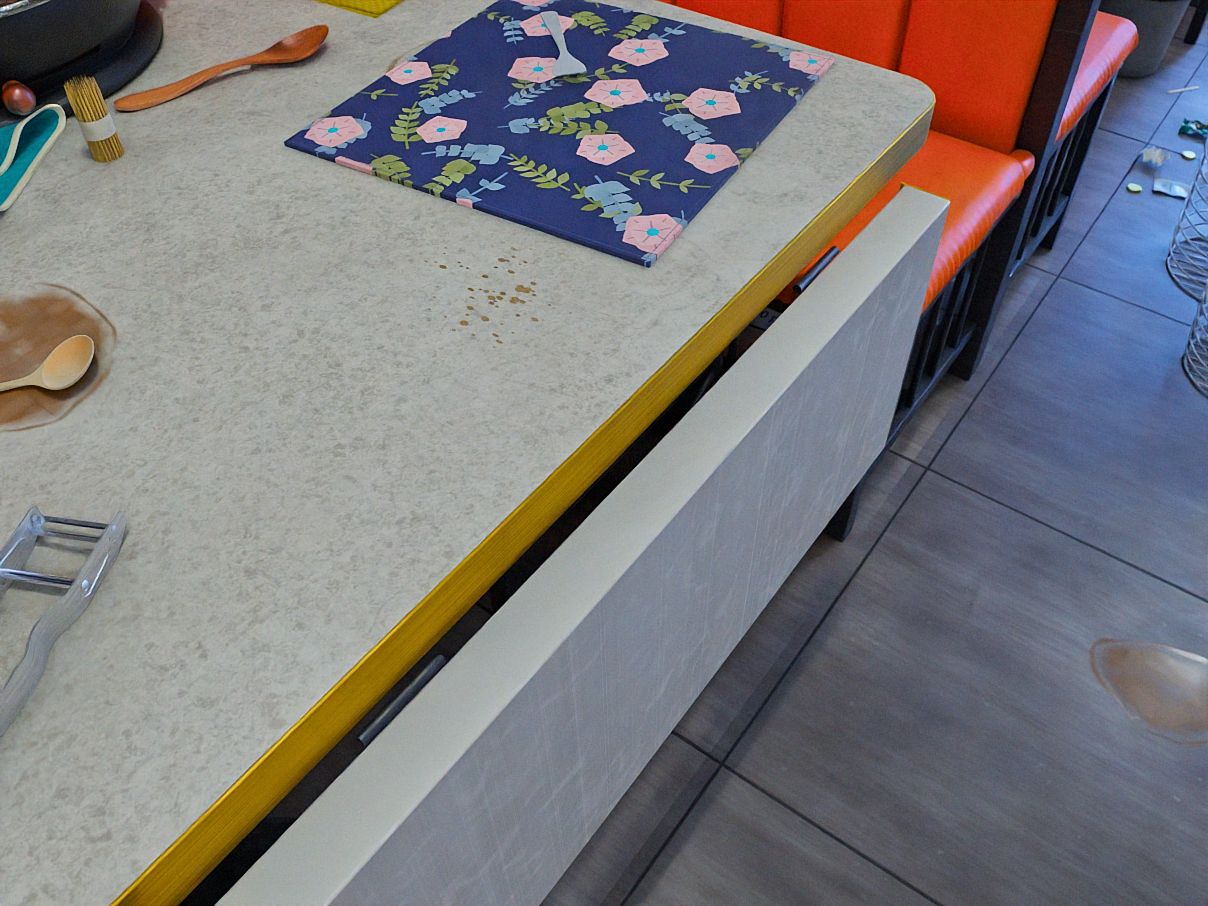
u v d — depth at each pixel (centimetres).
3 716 44.8
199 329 64.4
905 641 133.8
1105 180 209.7
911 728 125.2
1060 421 161.4
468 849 55.7
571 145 78.2
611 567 56.9
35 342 63.7
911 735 124.5
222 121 82.7
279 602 49.9
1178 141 220.5
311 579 50.8
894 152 79.9
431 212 73.0
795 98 82.9
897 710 126.9
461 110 82.2
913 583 140.2
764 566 83.2
